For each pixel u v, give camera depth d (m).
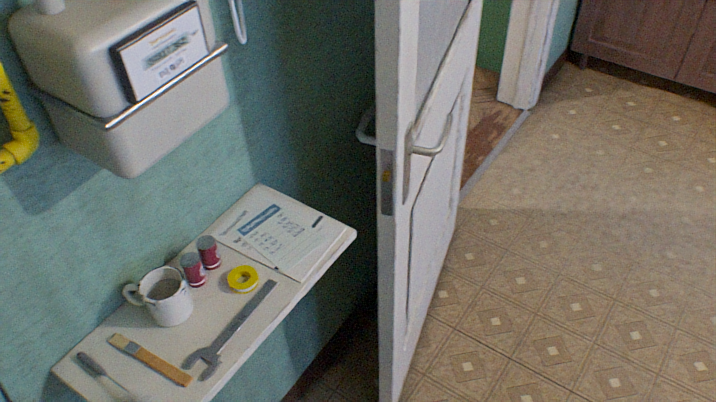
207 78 0.805
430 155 1.142
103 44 0.657
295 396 1.874
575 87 2.960
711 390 1.885
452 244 2.316
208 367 0.961
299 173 1.377
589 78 3.007
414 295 1.743
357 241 1.801
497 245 2.305
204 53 0.763
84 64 0.651
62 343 0.978
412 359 1.991
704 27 2.554
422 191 1.471
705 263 2.216
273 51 1.130
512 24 2.619
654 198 2.443
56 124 0.779
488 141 2.710
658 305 2.101
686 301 2.108
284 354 1.689
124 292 1.007
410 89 1.078
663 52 2.723
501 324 2.070
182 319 1.018
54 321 0.946
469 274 2.217
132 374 0.964
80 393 0.945
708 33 2.560
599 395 1.886
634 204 2.425
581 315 2.084
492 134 2.742
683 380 1.911
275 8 1.087
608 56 2.872
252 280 1.064
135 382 0.954
